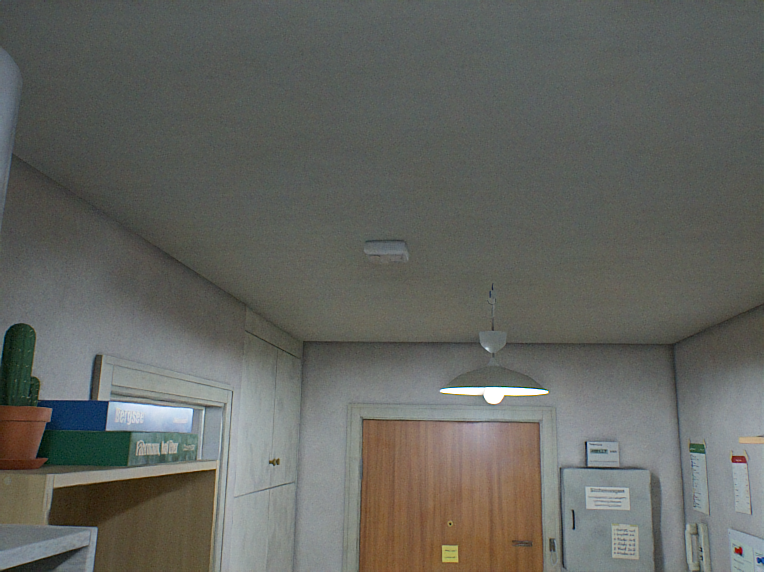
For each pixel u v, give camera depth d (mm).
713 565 2970
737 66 937
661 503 3365
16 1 828
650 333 3212
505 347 3602
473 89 1013
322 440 3587
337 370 3660
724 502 2847
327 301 2617
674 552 3312
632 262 1961
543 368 3560
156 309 1896
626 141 1177
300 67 963
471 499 3455
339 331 3350
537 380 3549
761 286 2222
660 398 3472
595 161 1263
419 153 1244
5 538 684
